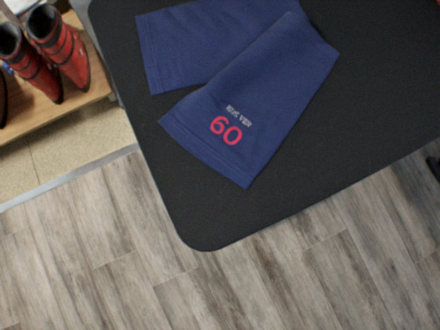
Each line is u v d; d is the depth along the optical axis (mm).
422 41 483
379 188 1168
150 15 492
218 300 1075
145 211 1155
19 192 1174
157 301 1075
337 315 1056
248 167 428
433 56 476
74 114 1253
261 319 1057
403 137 440
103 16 496
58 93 1106
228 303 1073
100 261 1110
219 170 428
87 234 1134
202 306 1071
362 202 1156
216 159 431
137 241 1128
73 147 1218
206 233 410
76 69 1024
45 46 853
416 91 459
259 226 411
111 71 469
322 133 442
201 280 1093
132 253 1117
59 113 1127
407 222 1134
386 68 469
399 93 458
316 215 1146
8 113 1131
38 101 1141
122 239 1130
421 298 1061
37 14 878
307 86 458
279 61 464
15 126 1117
